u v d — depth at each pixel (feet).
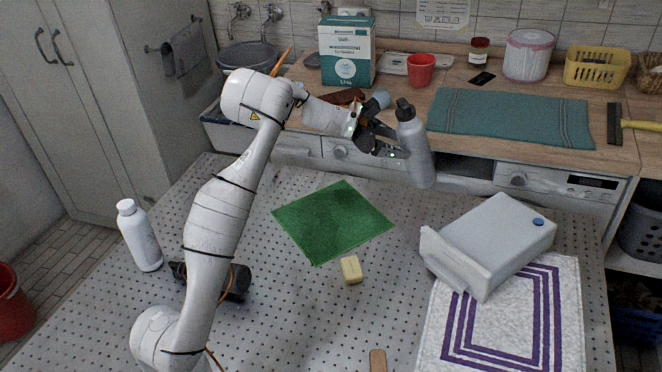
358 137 3.791
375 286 4.001
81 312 3.968
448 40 6.478
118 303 4.020
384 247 4.335
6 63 6.731
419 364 3.428
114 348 3.687
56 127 7.268
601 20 5.743
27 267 7.966
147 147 6.831
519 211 4.187
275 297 3.971
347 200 4.850
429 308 3.788
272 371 3.491
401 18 6.501
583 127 4.967
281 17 7.045
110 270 4.307
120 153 7.159
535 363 3.389
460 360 3.435
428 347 3.527
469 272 3.733
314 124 3.706
